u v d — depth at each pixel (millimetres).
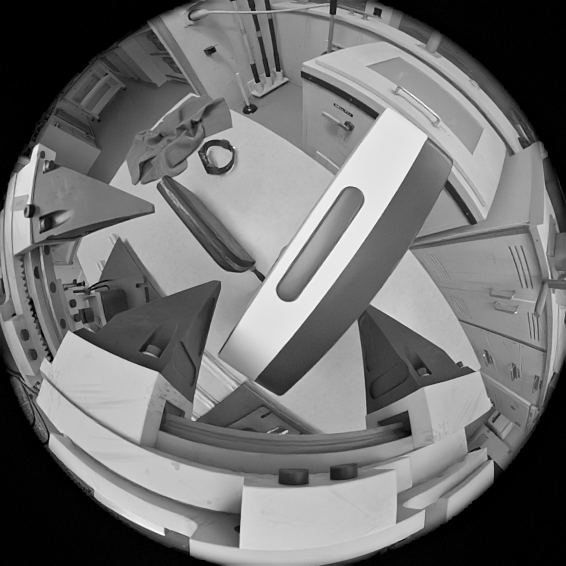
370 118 409
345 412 332
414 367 60
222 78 735
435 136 304
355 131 512
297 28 432
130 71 899
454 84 269
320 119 578
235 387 324
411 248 846
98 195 51
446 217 480
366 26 242
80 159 988
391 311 316
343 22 280
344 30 337
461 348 305
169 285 346
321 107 507
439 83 273
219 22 290
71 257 685
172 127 307
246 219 328
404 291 312
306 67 348
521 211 206
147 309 63
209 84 724
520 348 345
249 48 550
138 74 860
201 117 311
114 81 1153
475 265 477
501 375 558
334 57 306
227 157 324
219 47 480
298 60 738
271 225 325
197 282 340
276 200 322
